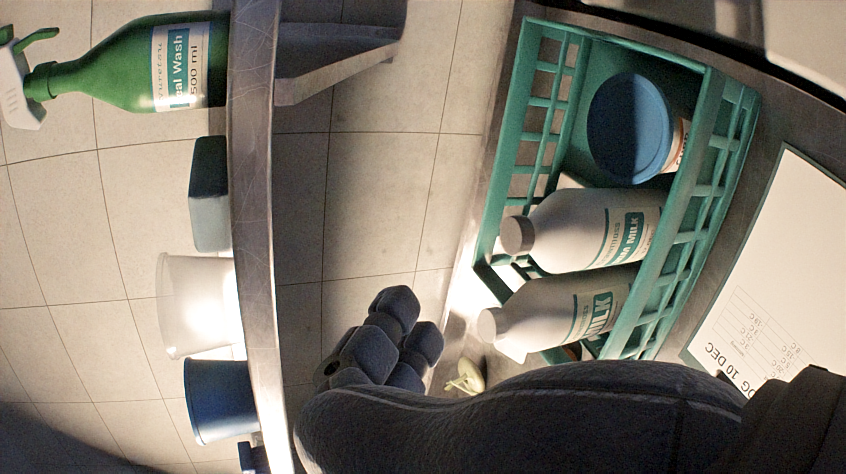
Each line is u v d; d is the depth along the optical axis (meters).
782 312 0.348
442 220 0.883
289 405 1.012
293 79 0.295
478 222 0.875
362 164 0.750
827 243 0.291
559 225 0.408
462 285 0.955
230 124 0.258
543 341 0.473
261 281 0.330
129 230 0.632
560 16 0.641
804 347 0.317
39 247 0.558
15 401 0.666
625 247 0.448
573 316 0.474
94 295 0.657
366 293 0.910
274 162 0.685
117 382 0.775
